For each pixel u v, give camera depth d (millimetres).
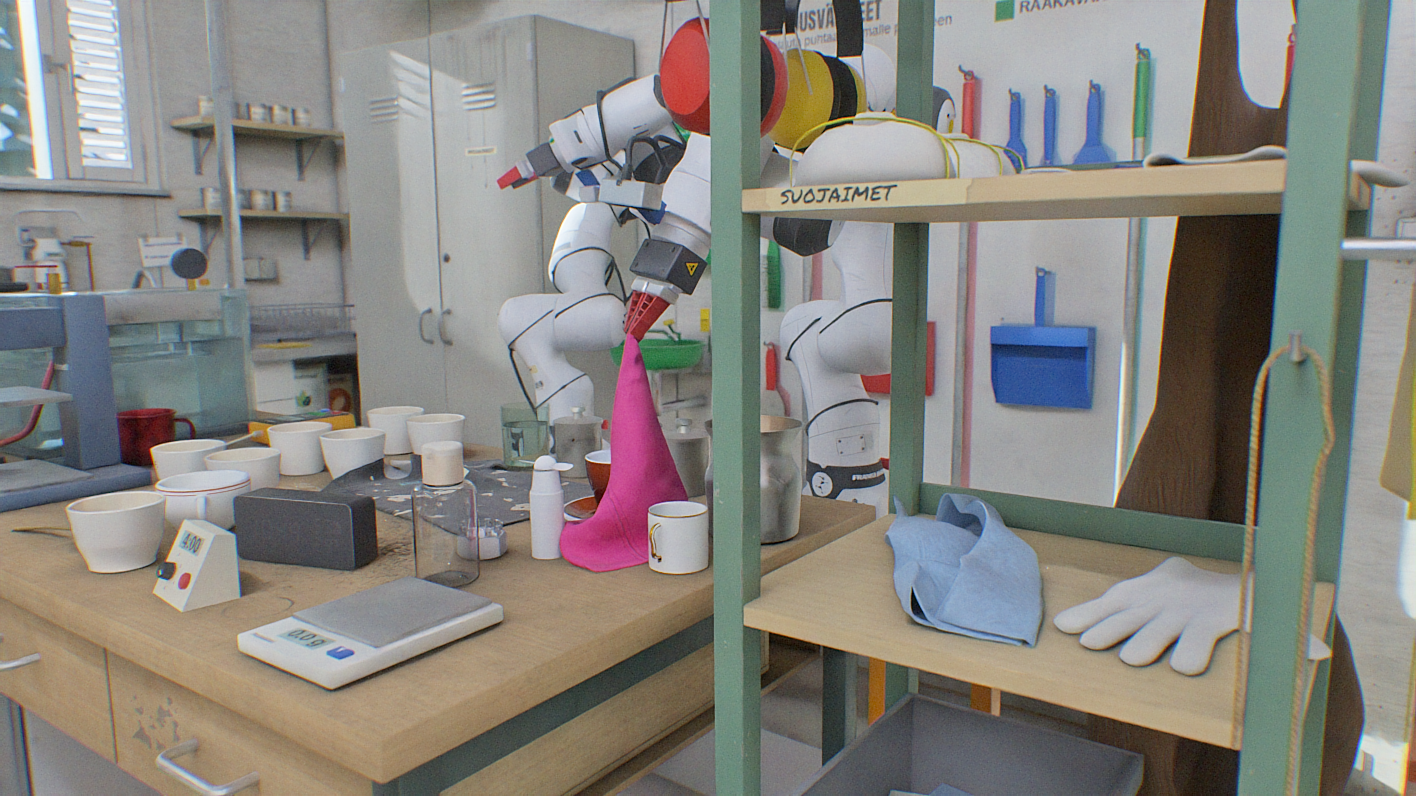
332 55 4043
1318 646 703
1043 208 735
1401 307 2056
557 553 1047
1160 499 972
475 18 3535
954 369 2568
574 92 2926
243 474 1189
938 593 791
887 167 730
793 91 951
